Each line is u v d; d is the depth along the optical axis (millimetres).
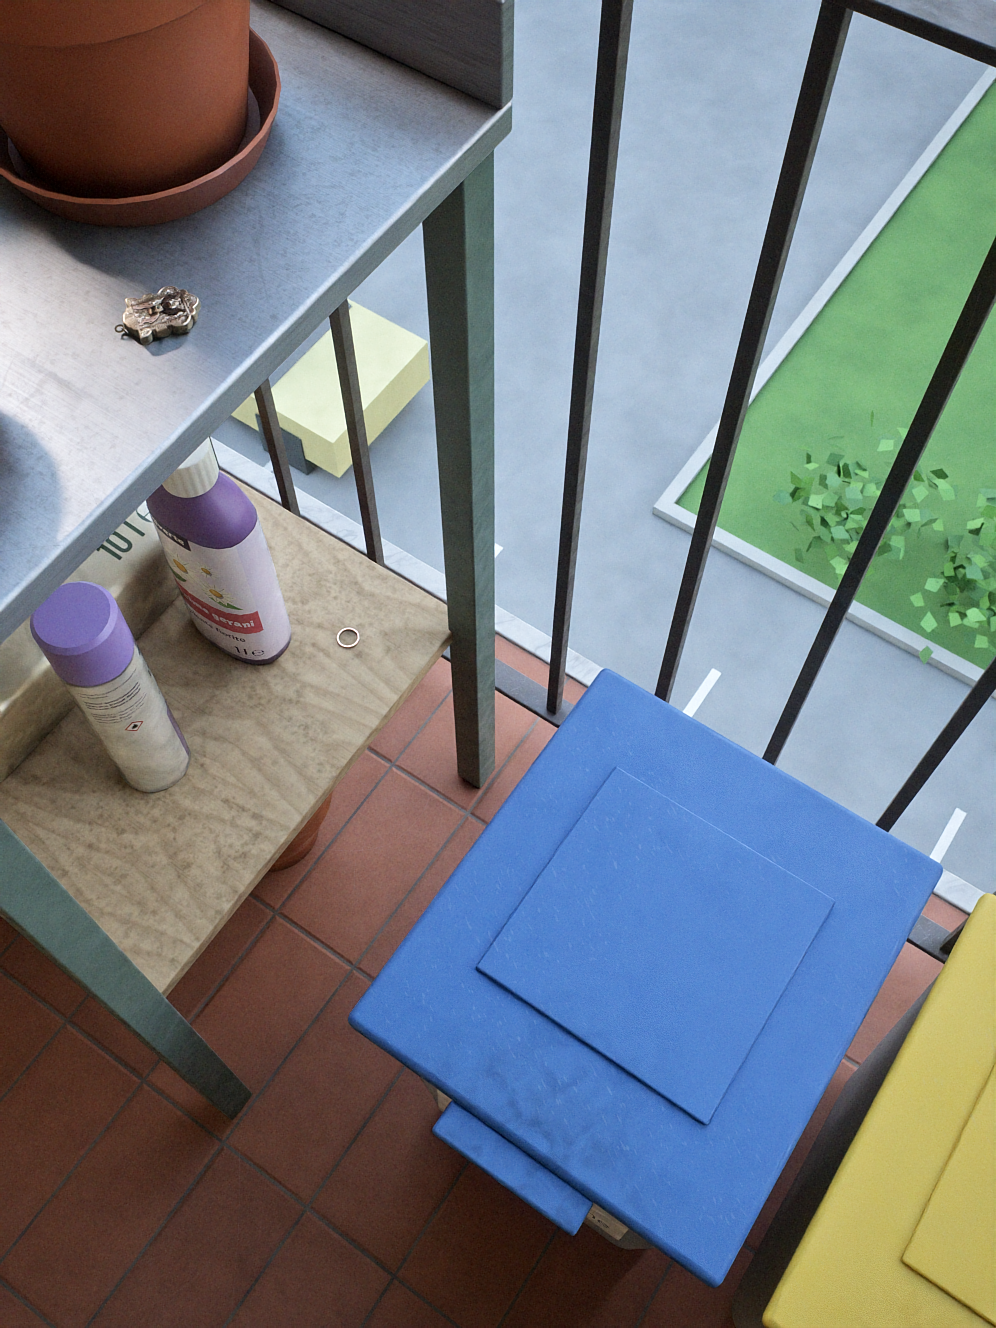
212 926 989
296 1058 1251
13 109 566
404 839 1358
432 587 1502
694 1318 1147
